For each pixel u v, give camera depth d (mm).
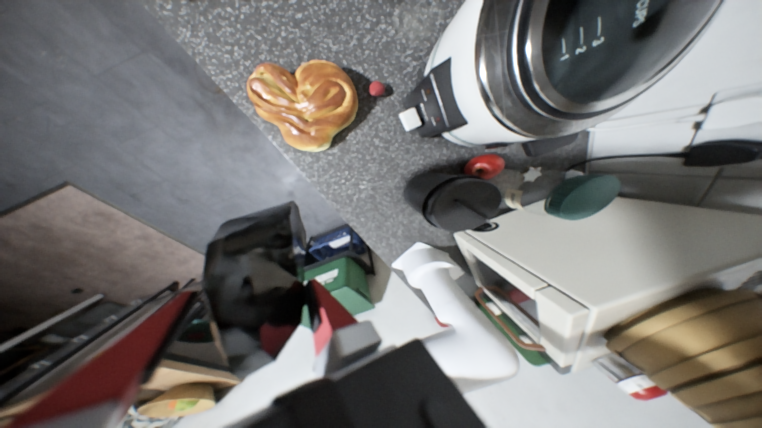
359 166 309
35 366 943
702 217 232
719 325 171
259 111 234
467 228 252
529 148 216
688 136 253
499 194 227
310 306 77
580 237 275
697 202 284
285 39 212
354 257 953
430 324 652
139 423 632
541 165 366
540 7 111
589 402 374
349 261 895
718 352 162
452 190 213
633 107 280
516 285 271
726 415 157
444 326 581
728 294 186
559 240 285
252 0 193
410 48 234
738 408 151
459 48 152
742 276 200
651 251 219
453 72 167
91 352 995
